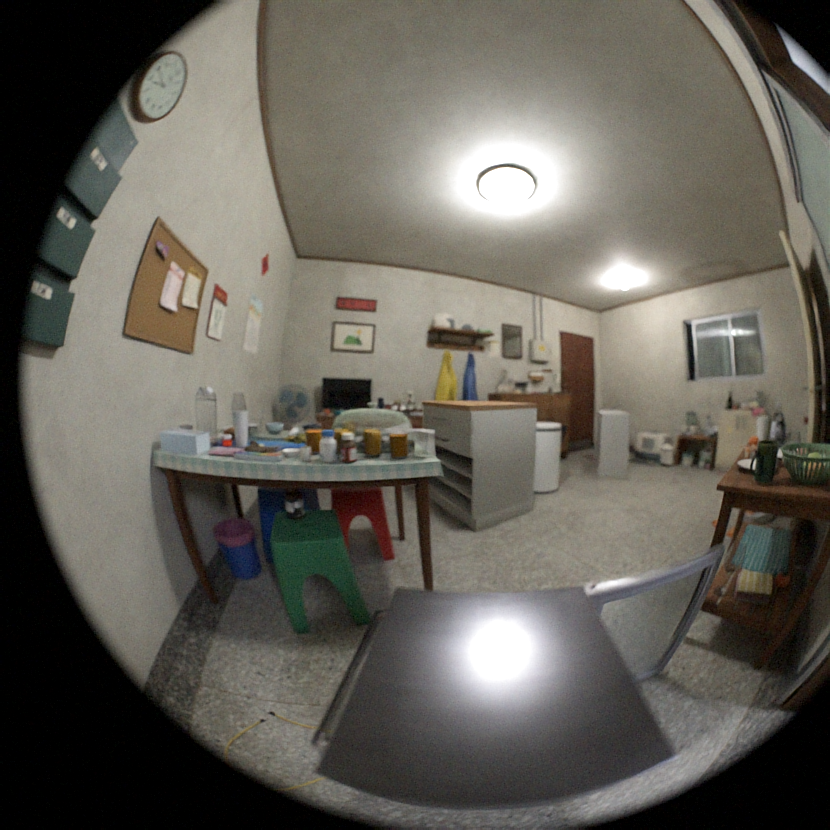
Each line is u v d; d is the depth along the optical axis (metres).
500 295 3.724
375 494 1.293
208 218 0.645
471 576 1.172
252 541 0.834
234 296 1.159
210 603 0.436
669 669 0.359
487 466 1.773
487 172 1.526
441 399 3.115
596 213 1.906
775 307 1.827
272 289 1.869
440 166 1.467
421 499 0.952
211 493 0.843
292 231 1.968
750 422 1.967
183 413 0.688
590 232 2.223
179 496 0.493
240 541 0.748
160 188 0.251
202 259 0.710
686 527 1.352
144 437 0.396
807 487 0.306
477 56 0.602
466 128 1.124
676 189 1.334
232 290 1.115
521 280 3.560
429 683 0.188
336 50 0.414
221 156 0.513
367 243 2.463
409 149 1.272
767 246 1.468
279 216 1.582
